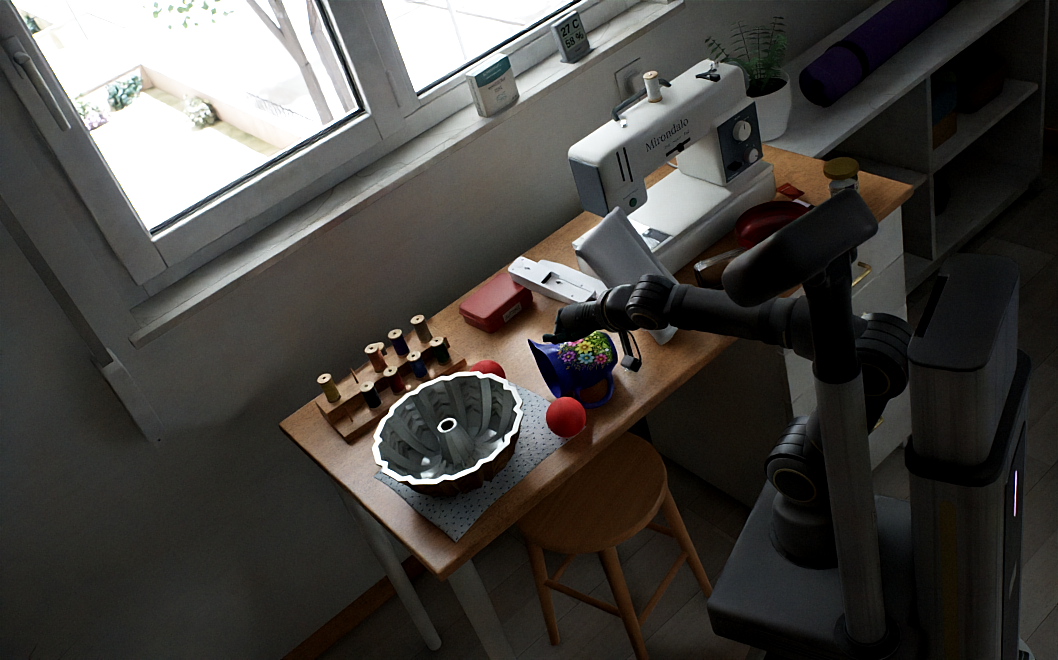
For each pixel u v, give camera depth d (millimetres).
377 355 1902
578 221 2229
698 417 2379
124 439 1947
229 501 2143
